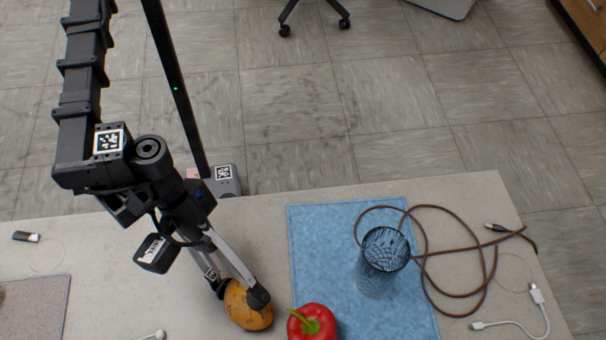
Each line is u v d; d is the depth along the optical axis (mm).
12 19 2234
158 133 1855
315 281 763
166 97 1964
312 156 1801
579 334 1433
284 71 2060
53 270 772
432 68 2083
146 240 582
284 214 837
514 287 766
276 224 825
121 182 499
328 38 2187
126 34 2184
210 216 833
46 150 1801
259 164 1776
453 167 1780
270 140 1842
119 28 2208
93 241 802
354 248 797
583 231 1633
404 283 763
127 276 768
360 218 830
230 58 2102
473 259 793
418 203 853
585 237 1620
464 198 861
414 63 2099
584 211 1679
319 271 773
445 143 1845
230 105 1943
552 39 2203
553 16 2300
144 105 1937
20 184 1712
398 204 847
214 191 1523
